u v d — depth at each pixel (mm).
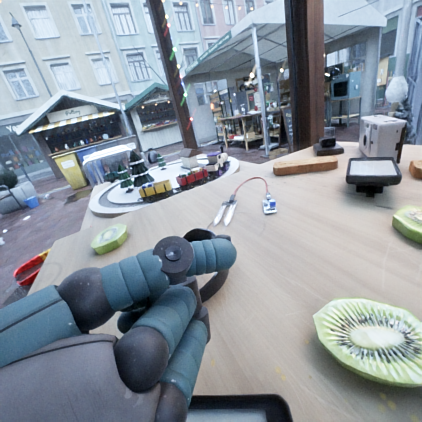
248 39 5691
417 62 3513
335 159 316
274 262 162
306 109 456
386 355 81
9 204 4321
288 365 95
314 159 337
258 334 112
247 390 89
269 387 89
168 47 1038
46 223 3106
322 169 319
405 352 80
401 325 90
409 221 153
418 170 232
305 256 160
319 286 132
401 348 82
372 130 302
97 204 698
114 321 139
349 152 382
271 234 196
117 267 62
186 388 55
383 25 4240
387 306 99
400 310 96
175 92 1131
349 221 188
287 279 143
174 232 238
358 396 79
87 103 7179
